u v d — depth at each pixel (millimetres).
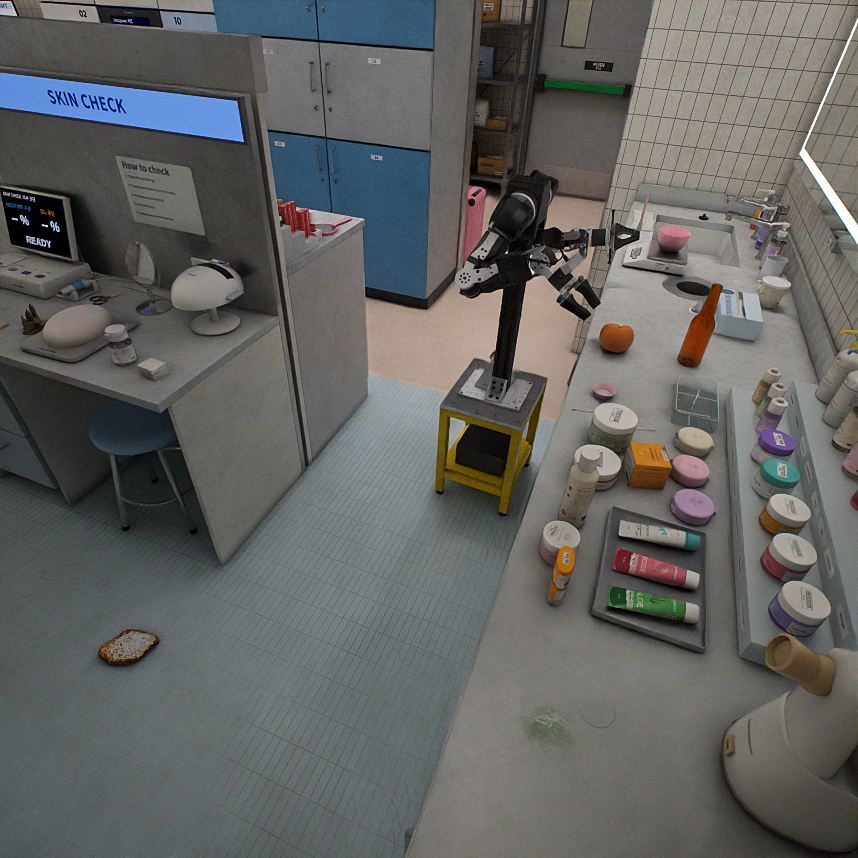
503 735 716
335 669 1691
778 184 2413
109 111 1634
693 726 734
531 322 3532
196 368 1612
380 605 1872
